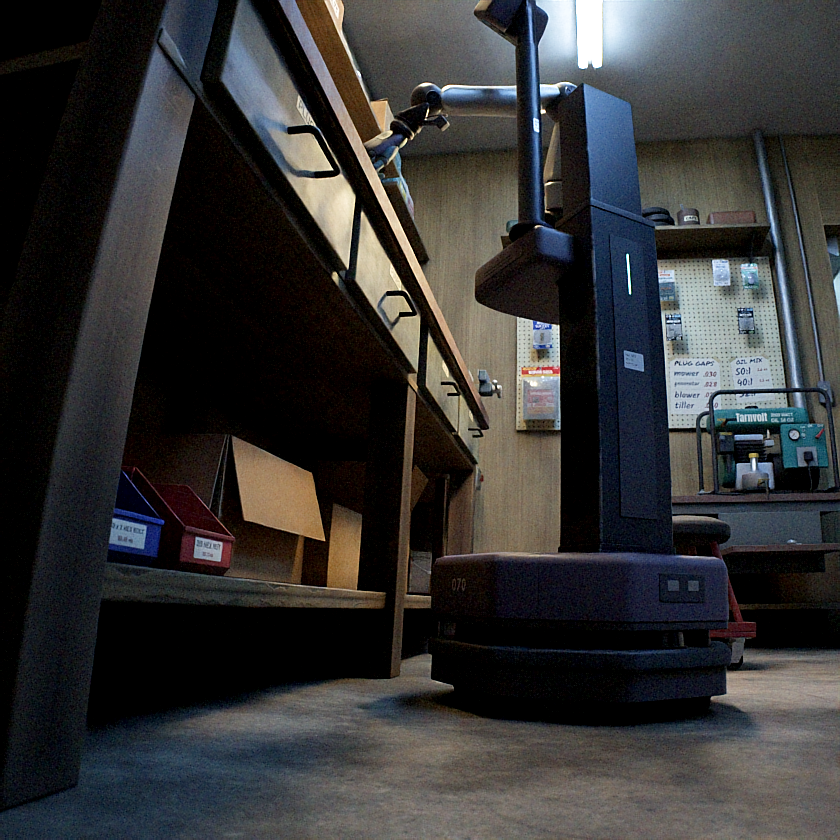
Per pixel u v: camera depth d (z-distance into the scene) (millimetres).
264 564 1301
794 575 2762
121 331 611
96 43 683
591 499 1168
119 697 935
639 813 538
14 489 519
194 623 1944
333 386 1752
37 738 475
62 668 509
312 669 1549
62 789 495
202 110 765
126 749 652
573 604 1024
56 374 547
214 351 1554
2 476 525
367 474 1638
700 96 3714
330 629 2791
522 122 1453
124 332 616
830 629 3022
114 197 603
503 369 3854
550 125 4085
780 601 2743
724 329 3623
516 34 1568
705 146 4046
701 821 513
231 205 959
